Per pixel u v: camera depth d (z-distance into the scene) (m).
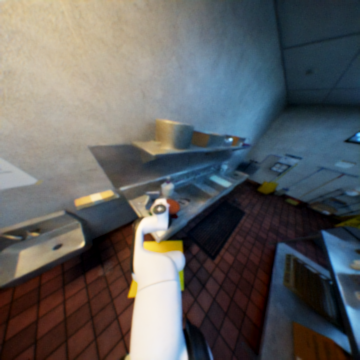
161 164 1.020
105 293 0.948
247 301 1.051
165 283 0.220
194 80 0.651
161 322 0.170
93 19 0.326
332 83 1.277
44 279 0.963
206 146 0.868
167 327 0.167
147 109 0.601
